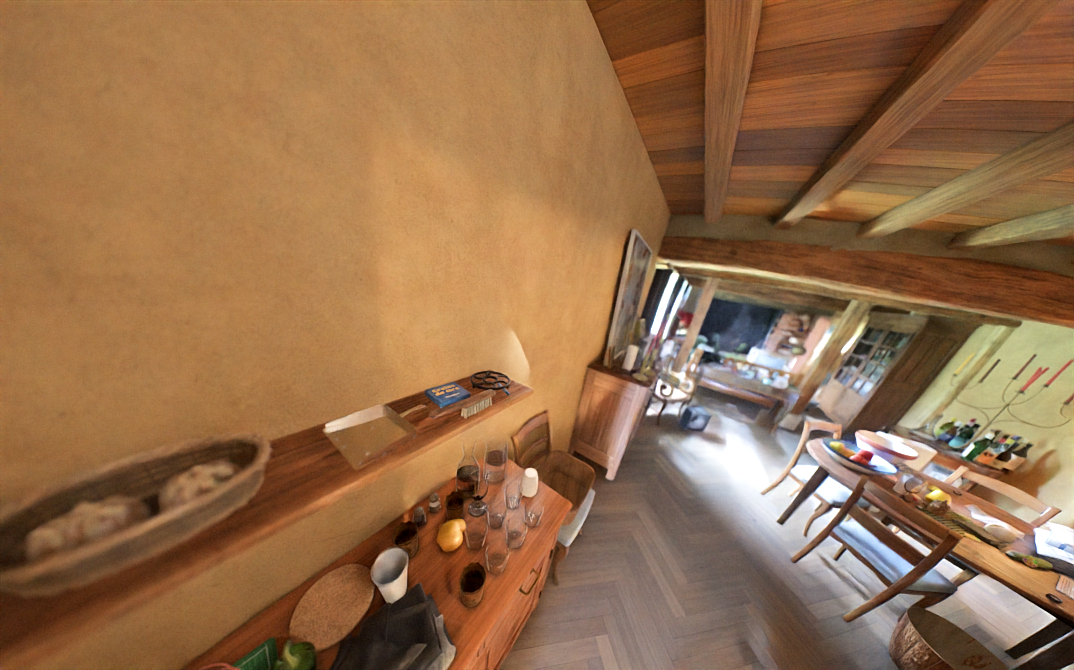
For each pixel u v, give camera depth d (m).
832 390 4.548
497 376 0.933
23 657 0.203
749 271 2.589
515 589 0.719
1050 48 0.583
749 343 7.628
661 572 1.608
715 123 1.129
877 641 1.376
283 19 0.339
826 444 1.892
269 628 0.561
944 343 3.076
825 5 0.662
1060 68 0.615
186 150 0.315
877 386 3.546
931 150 1.055
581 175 1.111
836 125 1.080
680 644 1.274
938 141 0.996
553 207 1.025
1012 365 2.425
